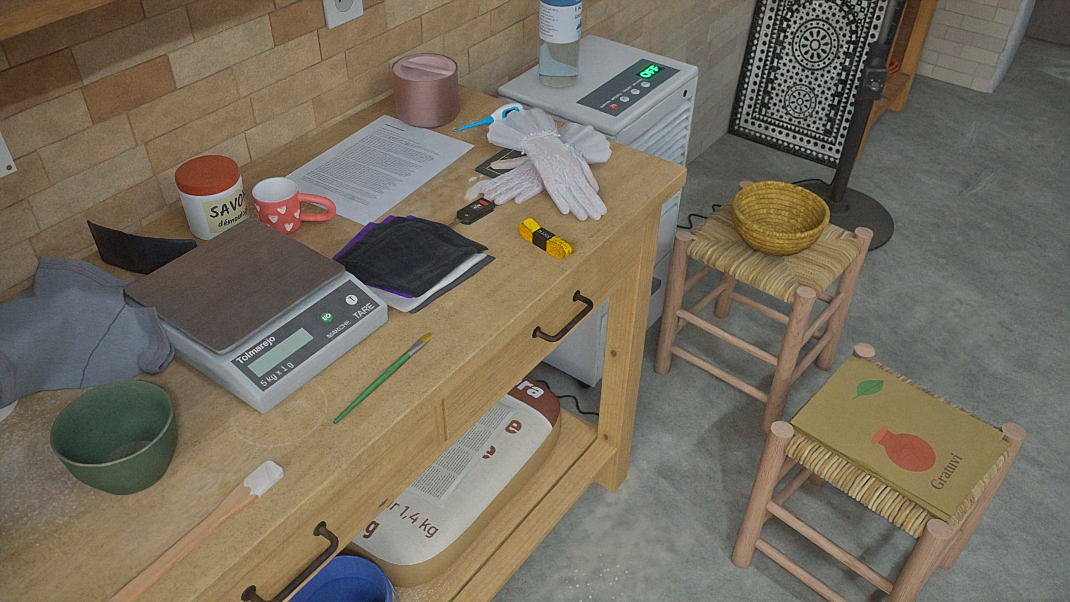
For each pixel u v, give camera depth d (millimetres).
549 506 1812
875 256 2750
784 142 3212
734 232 2099
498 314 1211
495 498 1716
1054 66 3822
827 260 2013
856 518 1991
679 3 2577
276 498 969
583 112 1784
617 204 1423
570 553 1911
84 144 1232
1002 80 3710
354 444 1030
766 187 2101
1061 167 3175
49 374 1081
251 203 1411
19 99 1133
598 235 1357
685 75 1922
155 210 1372
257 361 1062
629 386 1817
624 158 1533
